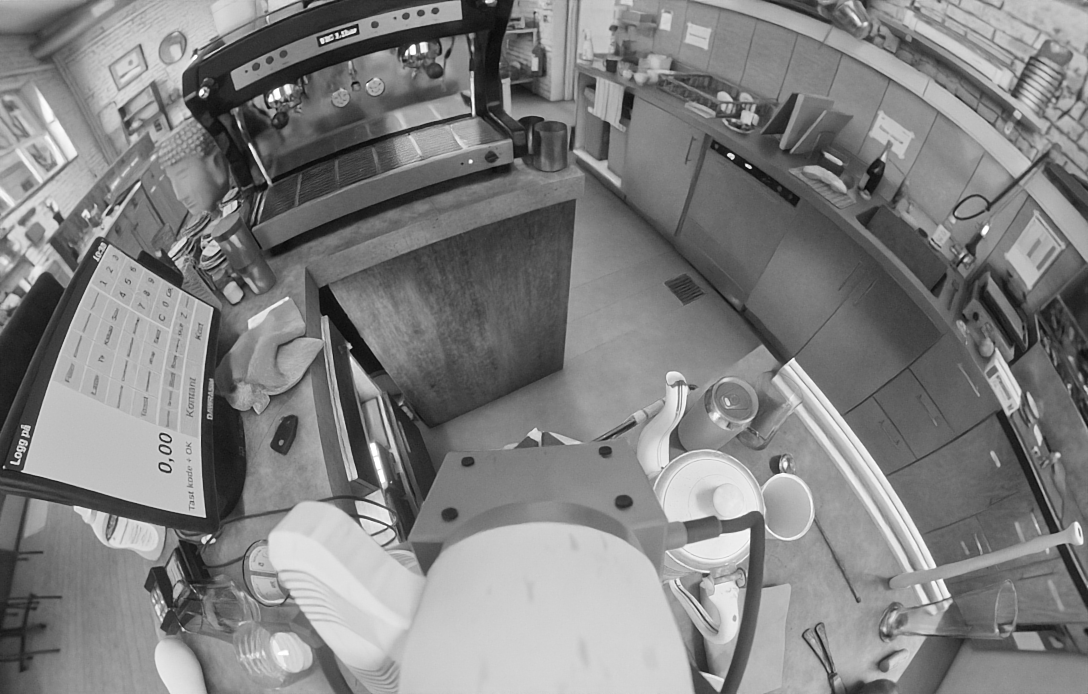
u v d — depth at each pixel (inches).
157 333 10.62
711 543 8.35
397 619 2.62
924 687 19.78
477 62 29.43
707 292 79.37
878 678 8.26
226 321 21.89
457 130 31.56
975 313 29.76
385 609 2.64
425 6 18.89
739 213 63.68
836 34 41.04
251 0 12.16
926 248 41.64
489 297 41.40
